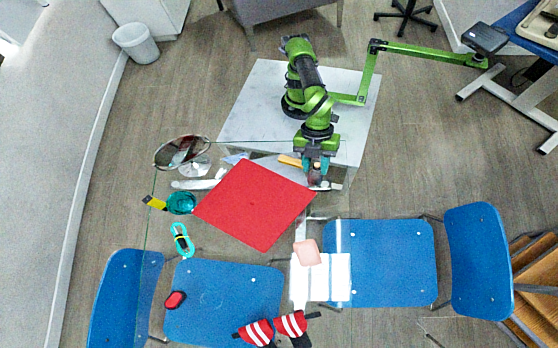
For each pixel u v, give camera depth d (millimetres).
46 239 1566
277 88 1423
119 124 2092
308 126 702
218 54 2255
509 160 1719
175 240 977
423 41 2133
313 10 2361
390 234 1209
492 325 1387
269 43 2250
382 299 1112
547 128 1738
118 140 2039
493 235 850
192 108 2078
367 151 1833
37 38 1480
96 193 1899
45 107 1574
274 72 1463
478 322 1401
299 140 734
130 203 1849
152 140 2010
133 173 1928
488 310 800
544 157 1701
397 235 1204
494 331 1375
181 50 2315
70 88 1760
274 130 1337
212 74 2180
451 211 1028
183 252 970
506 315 741
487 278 843
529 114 1767
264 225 878
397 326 1440
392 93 1976
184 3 2320
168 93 2153
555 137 1681
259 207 900
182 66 2243
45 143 1584
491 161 1729
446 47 2094
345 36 2213
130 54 2168
